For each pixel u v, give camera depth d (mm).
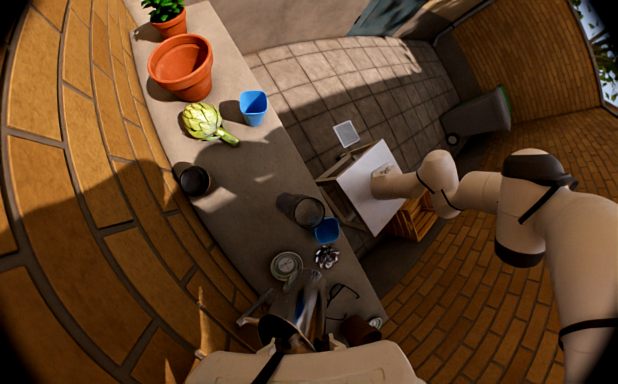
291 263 446
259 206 429
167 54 247
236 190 410
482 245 703
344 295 514
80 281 53
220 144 396
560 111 712
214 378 76
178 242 236
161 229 208
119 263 103
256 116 348
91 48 106
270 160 439
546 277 275
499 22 836
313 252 477
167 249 197
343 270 511
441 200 435
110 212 120
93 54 113
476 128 1397
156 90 326
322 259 465
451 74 2015
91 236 83
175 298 151
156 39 305
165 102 339
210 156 388
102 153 131
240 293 336
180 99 354
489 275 532
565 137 554
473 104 1283
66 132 74
